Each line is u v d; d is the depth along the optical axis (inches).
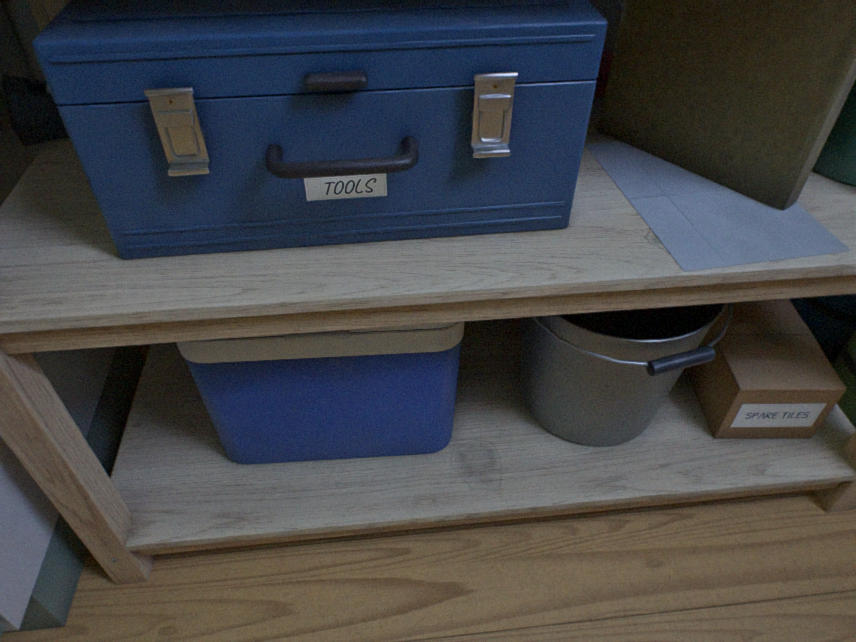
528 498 32.05
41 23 28.49
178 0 19.74
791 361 33.25
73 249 22.61
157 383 37.56
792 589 32.62
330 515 31.29
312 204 21.53
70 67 17.52
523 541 34.50
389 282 21.35
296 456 33.11
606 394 30.52
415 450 33.53
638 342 27.10
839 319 41.89
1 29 29.13
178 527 30.78
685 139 26.26
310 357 27.66
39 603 29.06
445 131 20.29
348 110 19.40
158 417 35.70
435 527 35.08
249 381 28.58
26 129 27.61
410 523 31.52
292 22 18.29
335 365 28.24
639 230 23.66
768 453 34.13
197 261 22.14
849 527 35.20
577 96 20.03
